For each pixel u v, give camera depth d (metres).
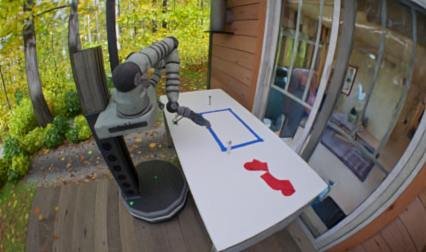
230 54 1.842
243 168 0.861
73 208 1.104
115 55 0.625
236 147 1.008
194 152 0.954
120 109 0.589
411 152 0.289
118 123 0.600
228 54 1.887
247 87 1.675
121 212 1.219
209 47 2.343
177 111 0.855
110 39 0.564
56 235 0.777
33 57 1.272
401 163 0.352
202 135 1.099
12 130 1.420
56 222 0.892
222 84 2.244
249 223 0.592
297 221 1.189
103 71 0.688
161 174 1.349
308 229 1.056
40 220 0.804
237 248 0.884
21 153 1.190
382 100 2.171
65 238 0.803
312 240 0.987
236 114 1.373
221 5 1.403
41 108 1.790
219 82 2.324
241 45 1.576
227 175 0.817
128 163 1.026
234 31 1.619
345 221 0.699
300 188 0.736
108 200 1.296
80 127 1.998
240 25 1.478
